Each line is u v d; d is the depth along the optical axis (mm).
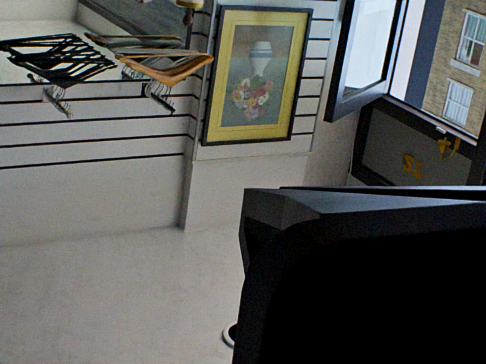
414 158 4087
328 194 116
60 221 3692
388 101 4164
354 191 137
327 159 4402
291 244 71
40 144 3493
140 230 3941
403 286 75
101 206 3773
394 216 77
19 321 3077
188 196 3937
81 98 3502
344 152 4445
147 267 3623
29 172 3506
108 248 3731
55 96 3418
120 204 3823
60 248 3661
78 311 3209
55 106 3265
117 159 3715
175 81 3415
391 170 4246
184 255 3778
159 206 3943
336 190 141
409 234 73
